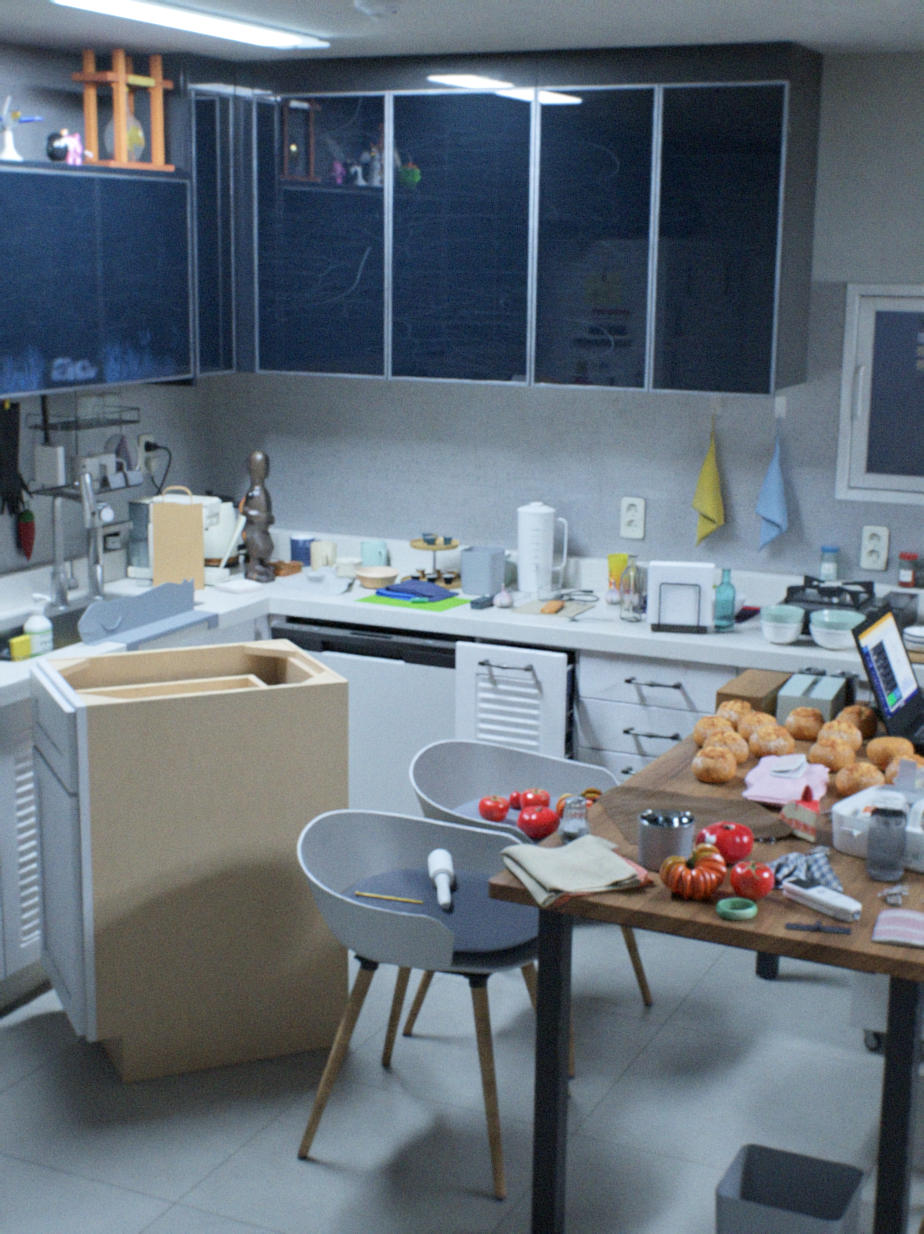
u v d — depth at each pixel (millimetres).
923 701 4227
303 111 5077
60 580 4927
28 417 4975
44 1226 3345
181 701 3792
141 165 4832
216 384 5767
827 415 4935
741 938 2904
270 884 3961
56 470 4860
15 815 4188
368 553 5467
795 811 3355
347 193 5065
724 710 4075
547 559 5204
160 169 4912
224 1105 3822
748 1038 4179
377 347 5114
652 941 4755
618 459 5223
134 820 3801
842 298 4859
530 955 3504
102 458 5080
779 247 4567
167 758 3804
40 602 4989
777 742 3835
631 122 4674
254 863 3935
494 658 4748
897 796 3351
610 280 4778
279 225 5178
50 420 5066
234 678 4239
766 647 4546
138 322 4834
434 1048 4106
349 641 4953
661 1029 4221
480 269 4933
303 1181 3517
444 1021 4249
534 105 4778
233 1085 3913
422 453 5494
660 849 3148
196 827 3862
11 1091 3872
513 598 4991
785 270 4625
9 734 4132
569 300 4838
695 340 4708
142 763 3783
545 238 4835
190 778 3834
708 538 5149
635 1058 4069
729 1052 4105
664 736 4659
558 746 4715
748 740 3961
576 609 4967
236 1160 3594
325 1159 3602
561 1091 3210
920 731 4028
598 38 4479
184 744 3814
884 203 4769
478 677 4784
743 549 5110
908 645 4461
